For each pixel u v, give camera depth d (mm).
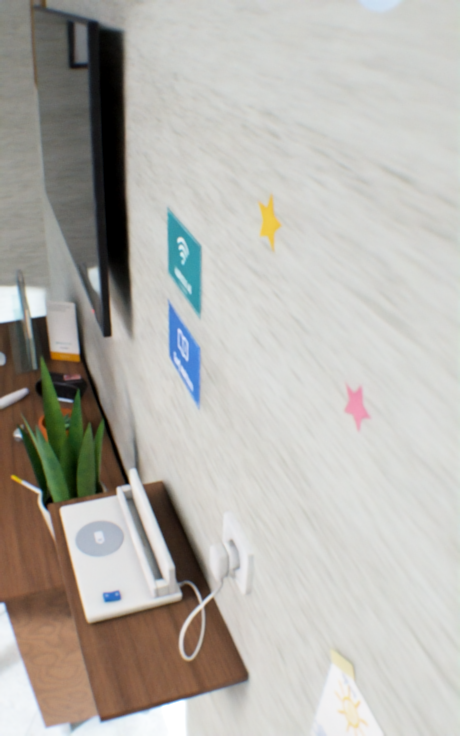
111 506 1136
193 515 1042
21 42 2518
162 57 804
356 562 523
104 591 978
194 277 819
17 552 1409
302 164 501
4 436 1754
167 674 881
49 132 1638
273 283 593
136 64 934
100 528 1088
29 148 2765
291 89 495
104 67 1160
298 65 477
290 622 694
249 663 878
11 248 2969
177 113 782
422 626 438
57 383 1871
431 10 325
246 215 627
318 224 494
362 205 431
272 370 629
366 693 539
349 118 425
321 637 617
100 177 1071
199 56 676
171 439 1101
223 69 619
